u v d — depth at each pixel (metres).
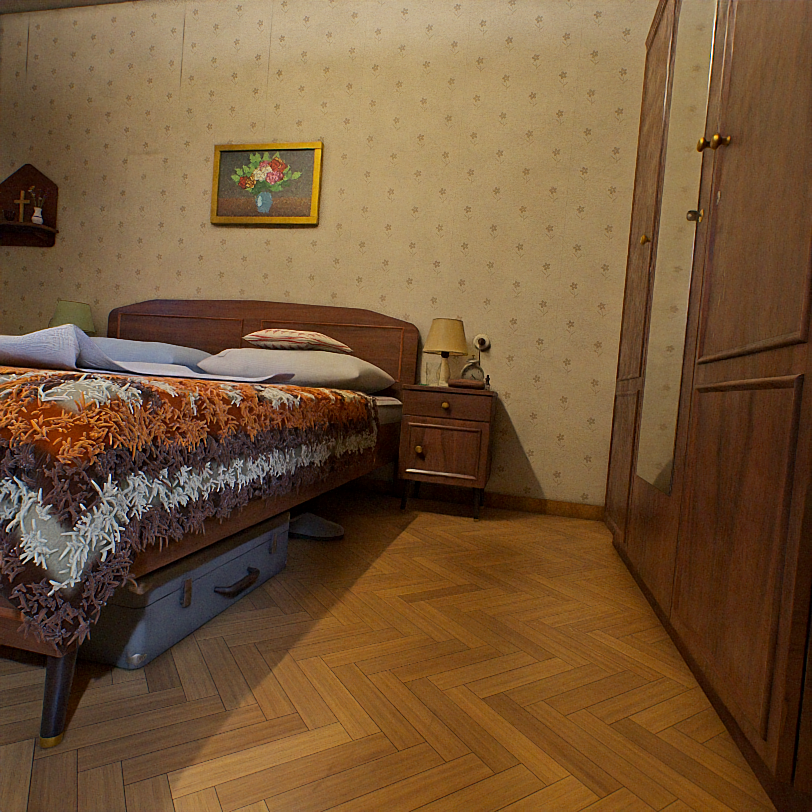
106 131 2.998
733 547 0.821
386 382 2.446
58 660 0.719
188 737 0.759
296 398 1.335
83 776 0.672
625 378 1.805
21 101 3.125
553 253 2.467
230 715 0.816
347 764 0.730
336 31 2.687
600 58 2.409
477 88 2.534
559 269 2.462
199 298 2.882
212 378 1.294
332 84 2.695
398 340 2.580
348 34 2.673
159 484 0.799
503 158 2.511
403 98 2.615
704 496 0.967
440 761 0.751
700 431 1.019
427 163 2.593
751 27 0.935
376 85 2.644
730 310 0.919
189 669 0.935
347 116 2.680
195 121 2.872
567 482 2.467
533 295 2.490
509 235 2.510
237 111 2.815
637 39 2.373
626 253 2.396
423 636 1.133
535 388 2.494
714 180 1.065
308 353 2.174
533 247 2.486
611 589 1.522
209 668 0.943
